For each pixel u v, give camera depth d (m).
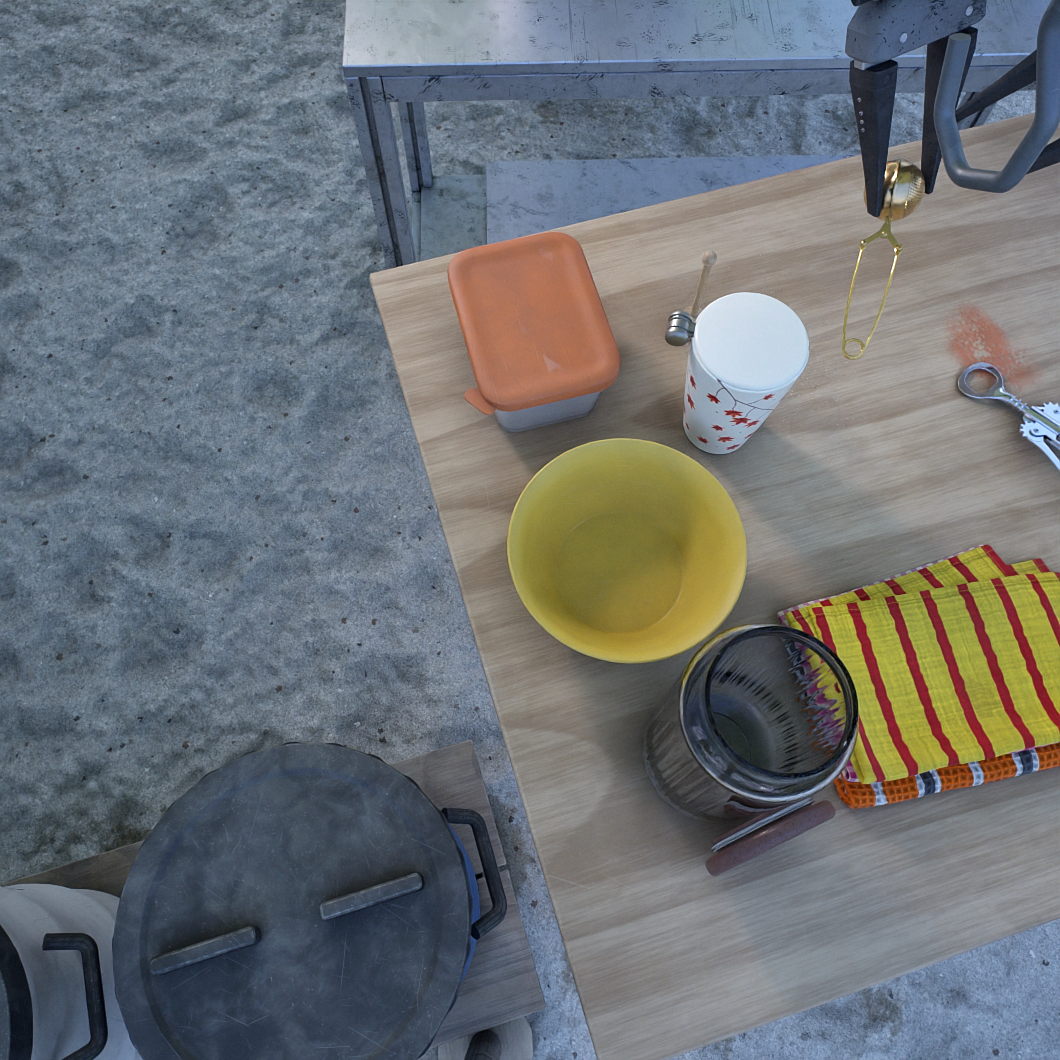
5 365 1.722
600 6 1.034
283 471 1.645
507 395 0.729
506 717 0.709
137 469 1.644
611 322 0.845
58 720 1.476
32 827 1.414
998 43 1.018
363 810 0.881
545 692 0.716
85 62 2.011
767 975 0.643
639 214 0.892
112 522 1.605
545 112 1.969
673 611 0.735
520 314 0.761
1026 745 0.676
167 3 2.081
